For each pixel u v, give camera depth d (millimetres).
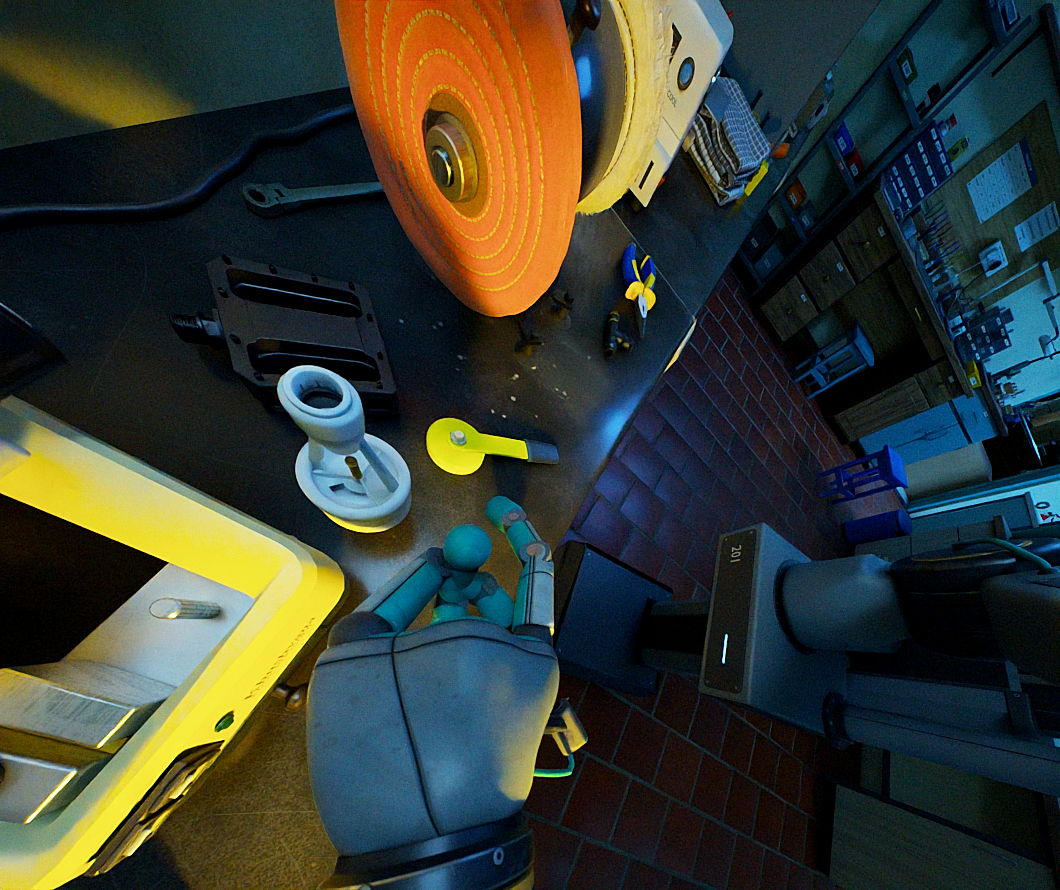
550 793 1031
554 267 188
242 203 212
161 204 186
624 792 1168
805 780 1743
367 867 66
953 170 1879
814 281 2182
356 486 166
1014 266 2036
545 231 171
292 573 133
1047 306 2019
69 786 97
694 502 1688
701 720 1429
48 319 161
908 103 1633
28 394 153
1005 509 2033
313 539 199
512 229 177
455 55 133
